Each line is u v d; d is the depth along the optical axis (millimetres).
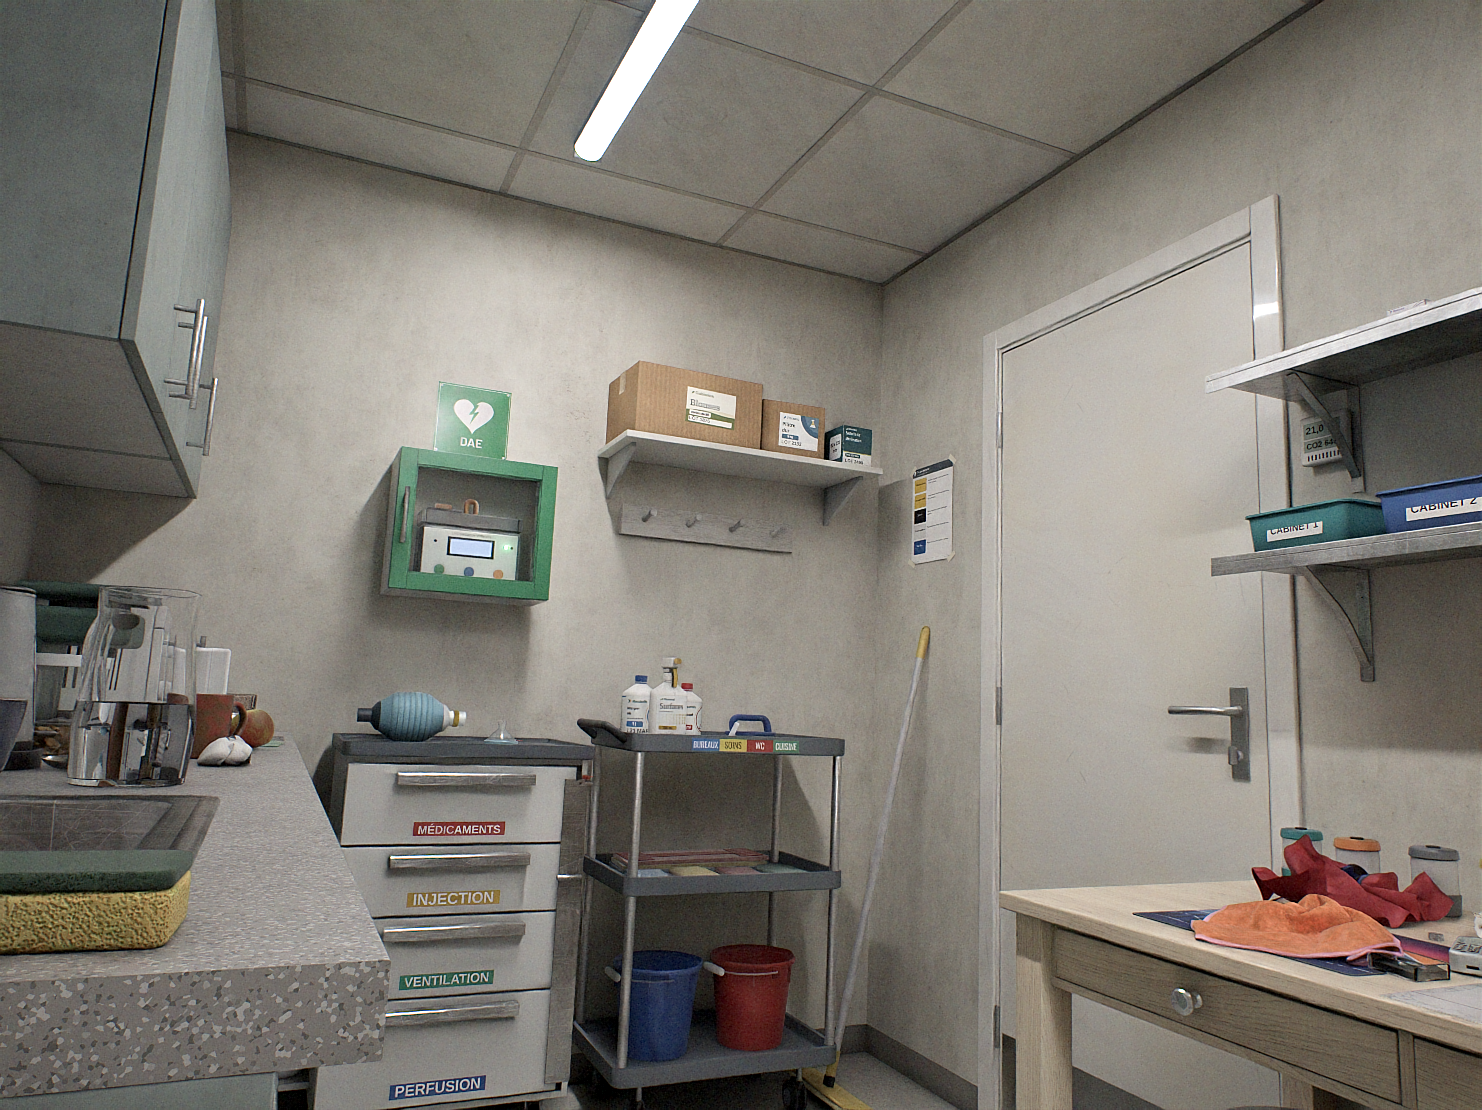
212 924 485
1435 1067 1050
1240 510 2107
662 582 3058
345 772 2241
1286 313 2057
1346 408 1917
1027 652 2658
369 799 2238
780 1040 2725
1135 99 2408
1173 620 2235
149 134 1428
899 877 3078
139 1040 395
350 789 2224
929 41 2228
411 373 2827
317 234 2769
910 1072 2926
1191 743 2158
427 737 2567
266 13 2232
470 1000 2273
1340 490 1911
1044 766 2556
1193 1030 1321
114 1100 390
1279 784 1948
